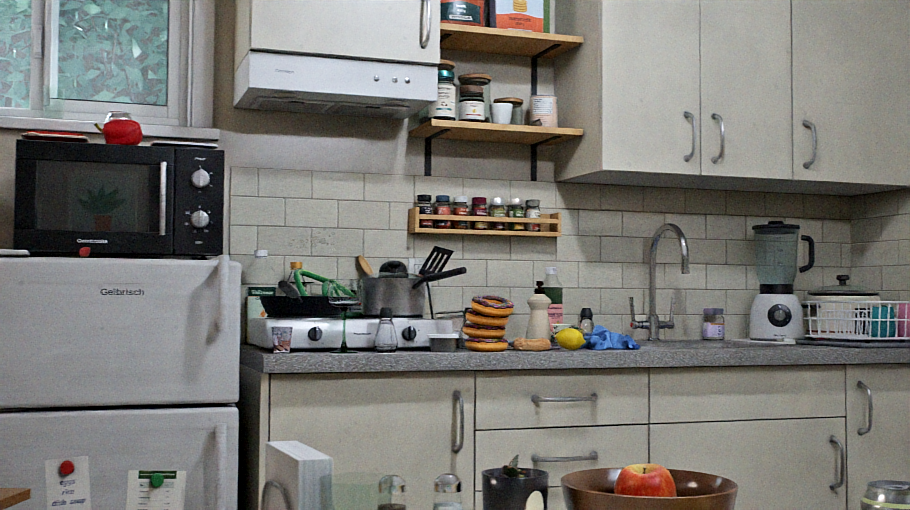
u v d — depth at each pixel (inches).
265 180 115.24
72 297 86.43
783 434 109.38
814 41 125.20
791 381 109.98
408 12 108.44
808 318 120.69
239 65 110.68
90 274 86.96
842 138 125.97
